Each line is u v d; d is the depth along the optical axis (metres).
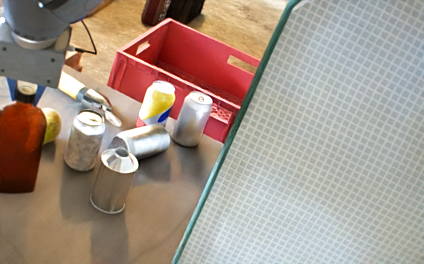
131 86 1.471
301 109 0.552
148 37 1.611
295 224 0.614
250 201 0.620
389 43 0.495
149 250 0.927
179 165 1.179
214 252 0.666
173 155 1.203
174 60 1.817
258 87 0.561
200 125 1.216
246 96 0.566
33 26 0.645
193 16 3.610
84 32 2.921
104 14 3.234
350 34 0.504
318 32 0.515
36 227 0.870
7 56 0.718
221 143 1.318
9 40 0.698
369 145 0.542
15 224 0.856
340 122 0.542
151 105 1.173
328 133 0.553
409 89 0.502
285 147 0.579
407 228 0.571
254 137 0.585
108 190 0.941
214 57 1.770
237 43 3.588
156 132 1.137
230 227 0.643
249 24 4.028
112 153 0.937
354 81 0.519
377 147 0.540
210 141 1.308
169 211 1.037
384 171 0.550
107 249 0.892
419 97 0.502
